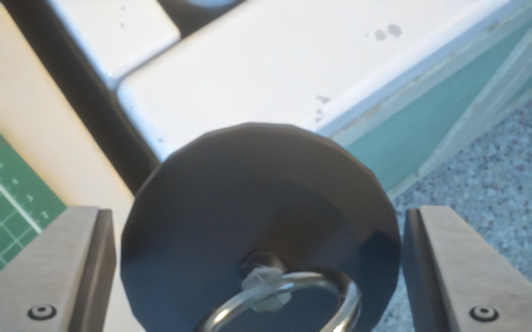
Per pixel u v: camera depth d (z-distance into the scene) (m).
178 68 0.427
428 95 0.727
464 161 1.331
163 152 0.419
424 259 0.131
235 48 0.431
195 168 0.139
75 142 0.413
